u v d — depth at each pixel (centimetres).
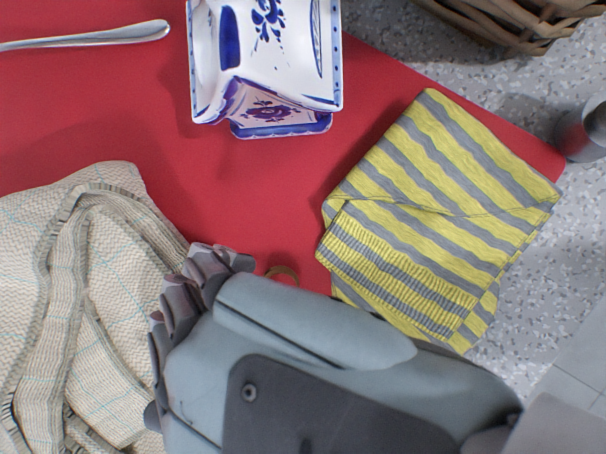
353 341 5.9
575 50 18.2
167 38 20.7
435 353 6.1
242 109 16.0
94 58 21.5
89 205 16.7
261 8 12.0
